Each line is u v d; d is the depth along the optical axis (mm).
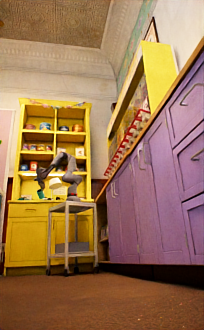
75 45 4595
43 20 4040
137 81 2835
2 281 1982
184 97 945
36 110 4047
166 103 1194
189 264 937
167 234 1148
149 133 1401
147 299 809
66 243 2390
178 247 1039
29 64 4626
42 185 3214
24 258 2867
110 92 4846
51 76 4676
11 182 3670
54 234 3048
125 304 751
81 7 3878
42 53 4629
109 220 2434
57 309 732
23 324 583
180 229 1018
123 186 1947
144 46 2301
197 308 614
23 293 1153
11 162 3838
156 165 1299
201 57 898
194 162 937
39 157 3784
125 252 1837
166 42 2660
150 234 1356
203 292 841
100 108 4637
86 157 3741
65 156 3033
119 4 3841
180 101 974
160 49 2335
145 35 3278
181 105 992
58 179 3525
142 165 1517
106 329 495
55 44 4523
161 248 1197
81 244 2570
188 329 457
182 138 1024
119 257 1990
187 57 2204
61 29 4240
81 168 3927
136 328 487
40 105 3923
